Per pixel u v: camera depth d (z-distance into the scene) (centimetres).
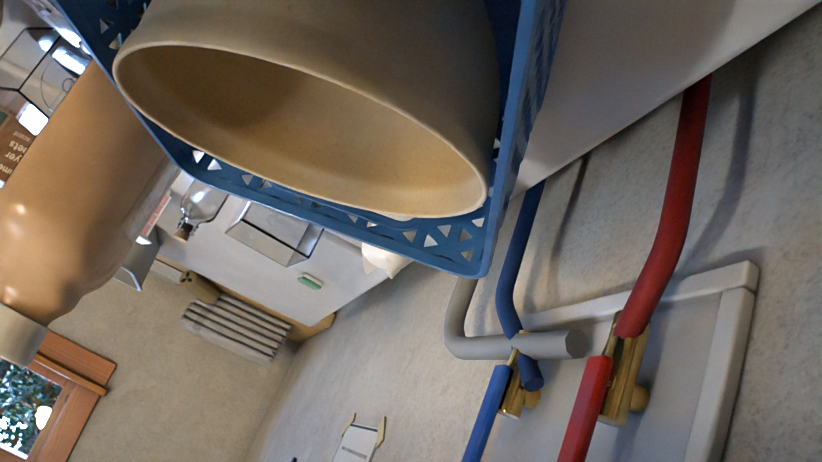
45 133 37.7
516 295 58.0
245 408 212.0
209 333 181.2
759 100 36.7
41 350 192.6
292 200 35.2
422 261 33.0
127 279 121.4
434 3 19.5
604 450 34.1
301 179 32.4
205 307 183.1
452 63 19.7
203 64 28.3
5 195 36.0
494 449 46.3
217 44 17.1
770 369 26.2
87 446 191.5
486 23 22.4
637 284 32.7
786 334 26.3
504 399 42.9
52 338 194.8
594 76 31.3
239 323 184.5
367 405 89.4
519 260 50.9
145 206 42.9
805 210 28.7
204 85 28.7
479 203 25.1
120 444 195.4
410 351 82.4
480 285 69.1
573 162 61.4
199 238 101.6
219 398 210.0
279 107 31.8
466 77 20.2
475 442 41.5
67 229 36.6
